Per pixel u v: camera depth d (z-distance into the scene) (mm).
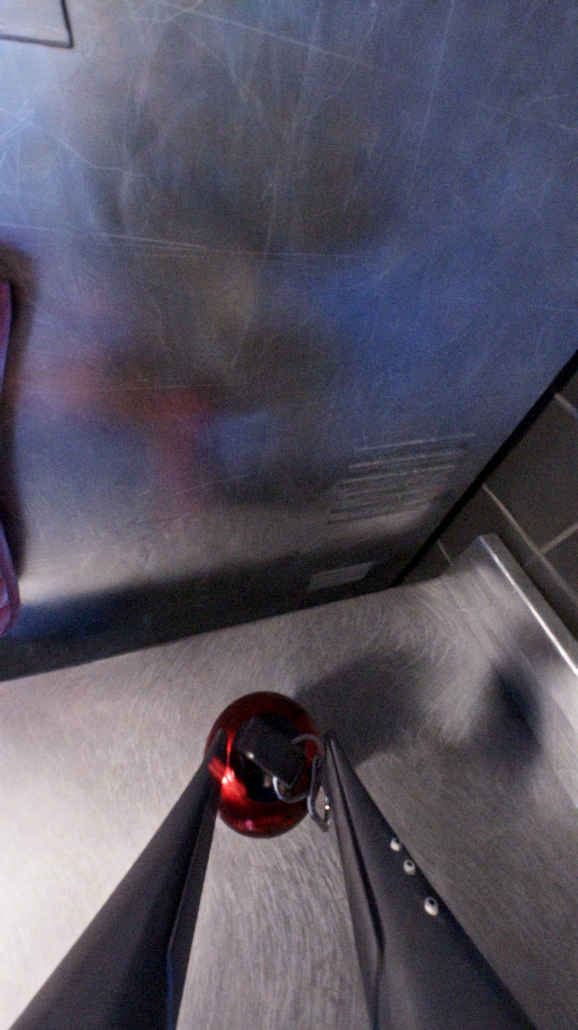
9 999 196
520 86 112
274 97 100
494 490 332
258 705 184
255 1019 201
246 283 137
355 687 316
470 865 251
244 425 192
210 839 118
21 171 98
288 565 346
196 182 110
